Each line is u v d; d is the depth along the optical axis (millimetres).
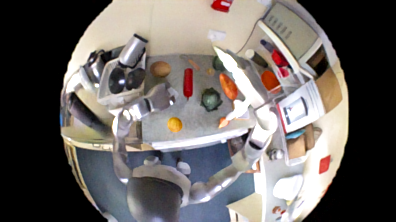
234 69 235
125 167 280
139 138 519
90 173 745
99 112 483
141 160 1215
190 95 644
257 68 935
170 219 118
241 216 904
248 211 879
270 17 399
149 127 554
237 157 354
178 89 671
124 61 481
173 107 626
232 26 597
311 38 197
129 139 501
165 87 401
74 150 608
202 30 613
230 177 330
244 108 278
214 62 764
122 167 272
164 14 424
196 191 304
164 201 135
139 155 1230
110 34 353
